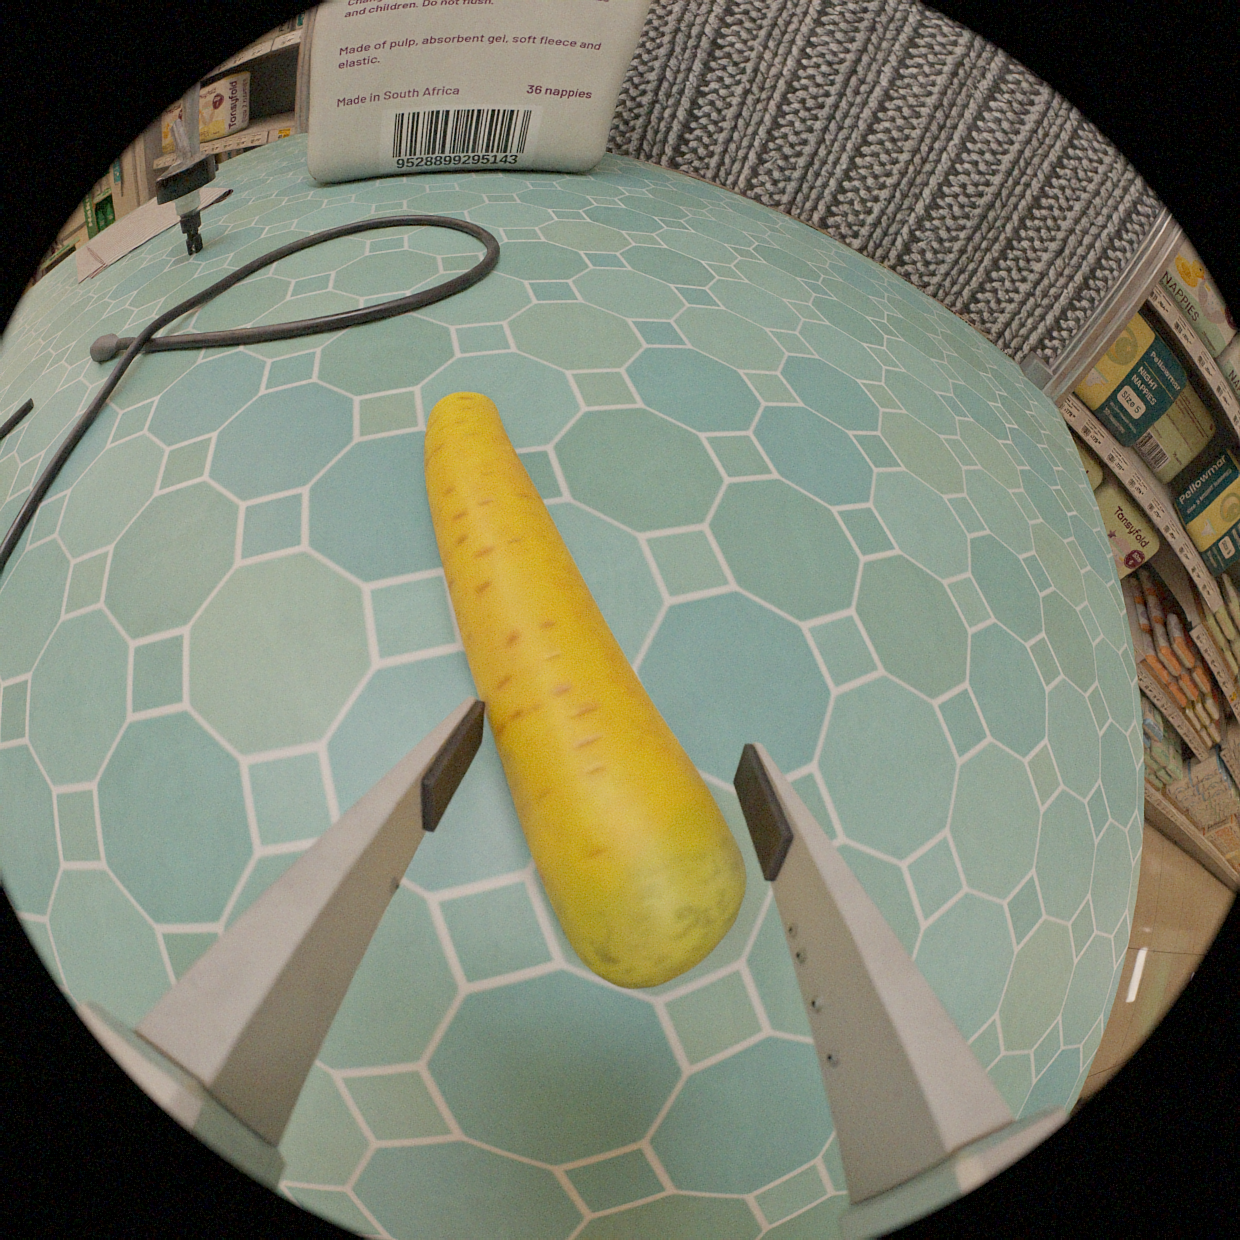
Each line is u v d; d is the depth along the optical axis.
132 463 0.126
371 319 0.182
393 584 0.132
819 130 0.321
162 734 0.095
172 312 0.154
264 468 0.139
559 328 0.204
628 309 0.224
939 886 0.124
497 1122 0.073
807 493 0.186
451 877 0.102
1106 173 0.167
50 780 0.073
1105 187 0.181
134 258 0.198
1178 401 0.502
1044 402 0.373
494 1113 0.074
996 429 0.281
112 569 0.108
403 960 0.090
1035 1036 0.096
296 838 0.096
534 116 0.268
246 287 0.187
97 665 0.095
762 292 0.274
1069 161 0.191
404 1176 0.056
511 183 0.305
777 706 0.141
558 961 0.098
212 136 0.619
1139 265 0.204
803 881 0.065
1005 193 0.271
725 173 0.410
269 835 0.094
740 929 0.110
